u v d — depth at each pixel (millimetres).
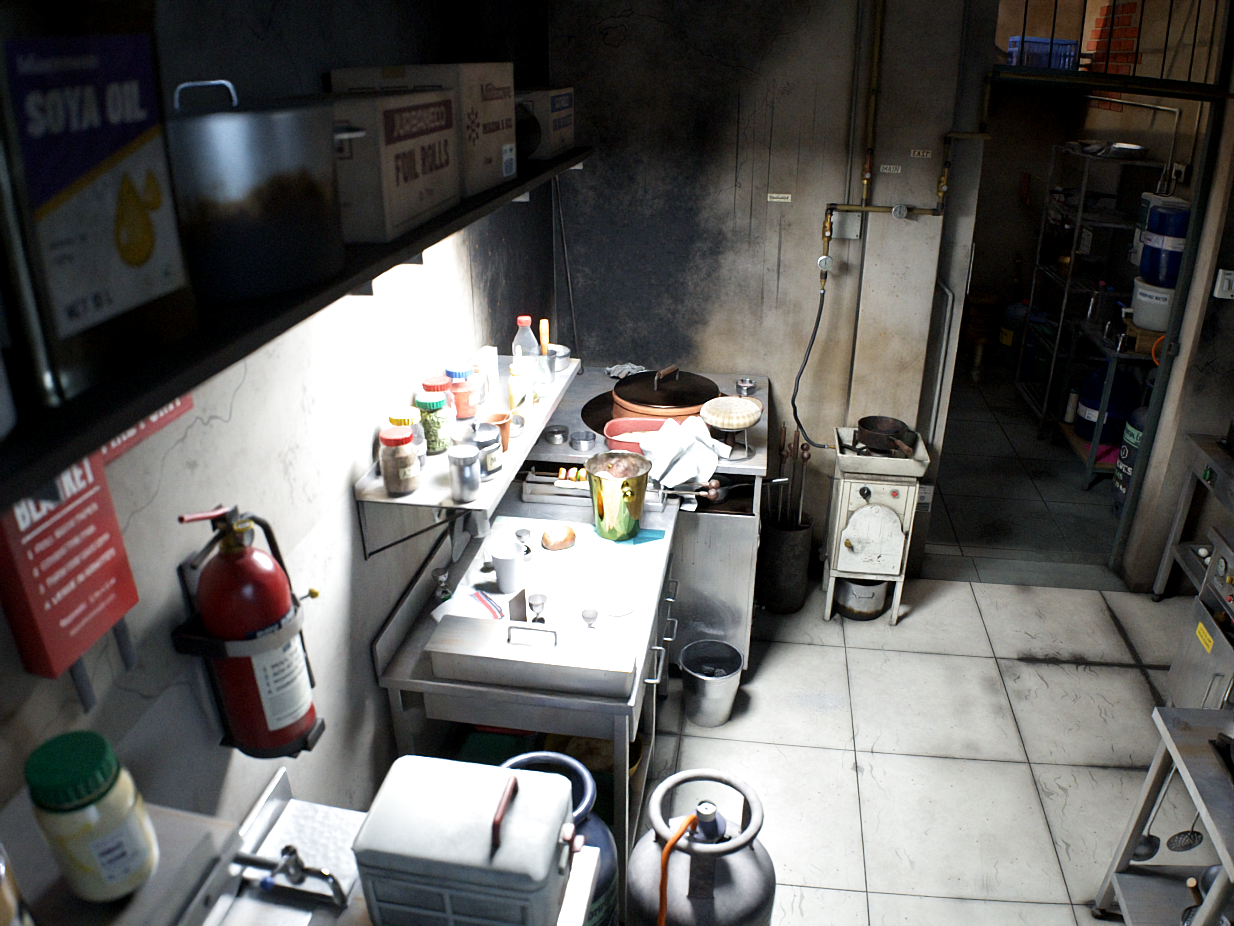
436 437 2096
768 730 3088
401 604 2187
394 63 1925
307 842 1546
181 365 769
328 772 1850
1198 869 2207
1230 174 3061
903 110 3055
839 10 3050
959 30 2907
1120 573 3971
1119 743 2960
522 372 2257
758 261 3492
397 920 1383
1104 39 5552
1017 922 2325
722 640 3199
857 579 3837
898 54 2977
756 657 3468
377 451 2021
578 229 3550
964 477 4915
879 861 2551
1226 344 3305
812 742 3028
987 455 5184
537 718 2120
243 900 1450
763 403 3388
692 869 1752
